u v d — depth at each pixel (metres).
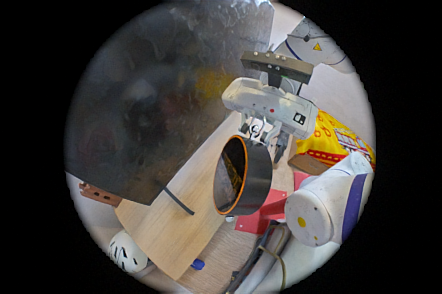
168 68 0.145
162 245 0.240
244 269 0.455
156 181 0.255
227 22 0.167
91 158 0.092
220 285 0.499
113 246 0.227
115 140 0.123
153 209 0.310
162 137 0.216
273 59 0.129
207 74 0.234
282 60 0.122
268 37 0.413
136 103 0.131
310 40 0.103
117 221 0.475
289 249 0.352
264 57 0.135
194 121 0.291
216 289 0.471
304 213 0.171
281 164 1.231
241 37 0.245
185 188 0.364
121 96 0.105
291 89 0.186
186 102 0.229
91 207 0.290
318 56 0.121
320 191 0.162
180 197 0.344
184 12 0.091
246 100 0.205
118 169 0.143
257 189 0.134
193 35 0.136
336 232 0.092
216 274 0.572
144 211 0.300
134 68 0.099
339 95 0.871
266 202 0.970
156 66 0.125
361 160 0.166
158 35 0.093
